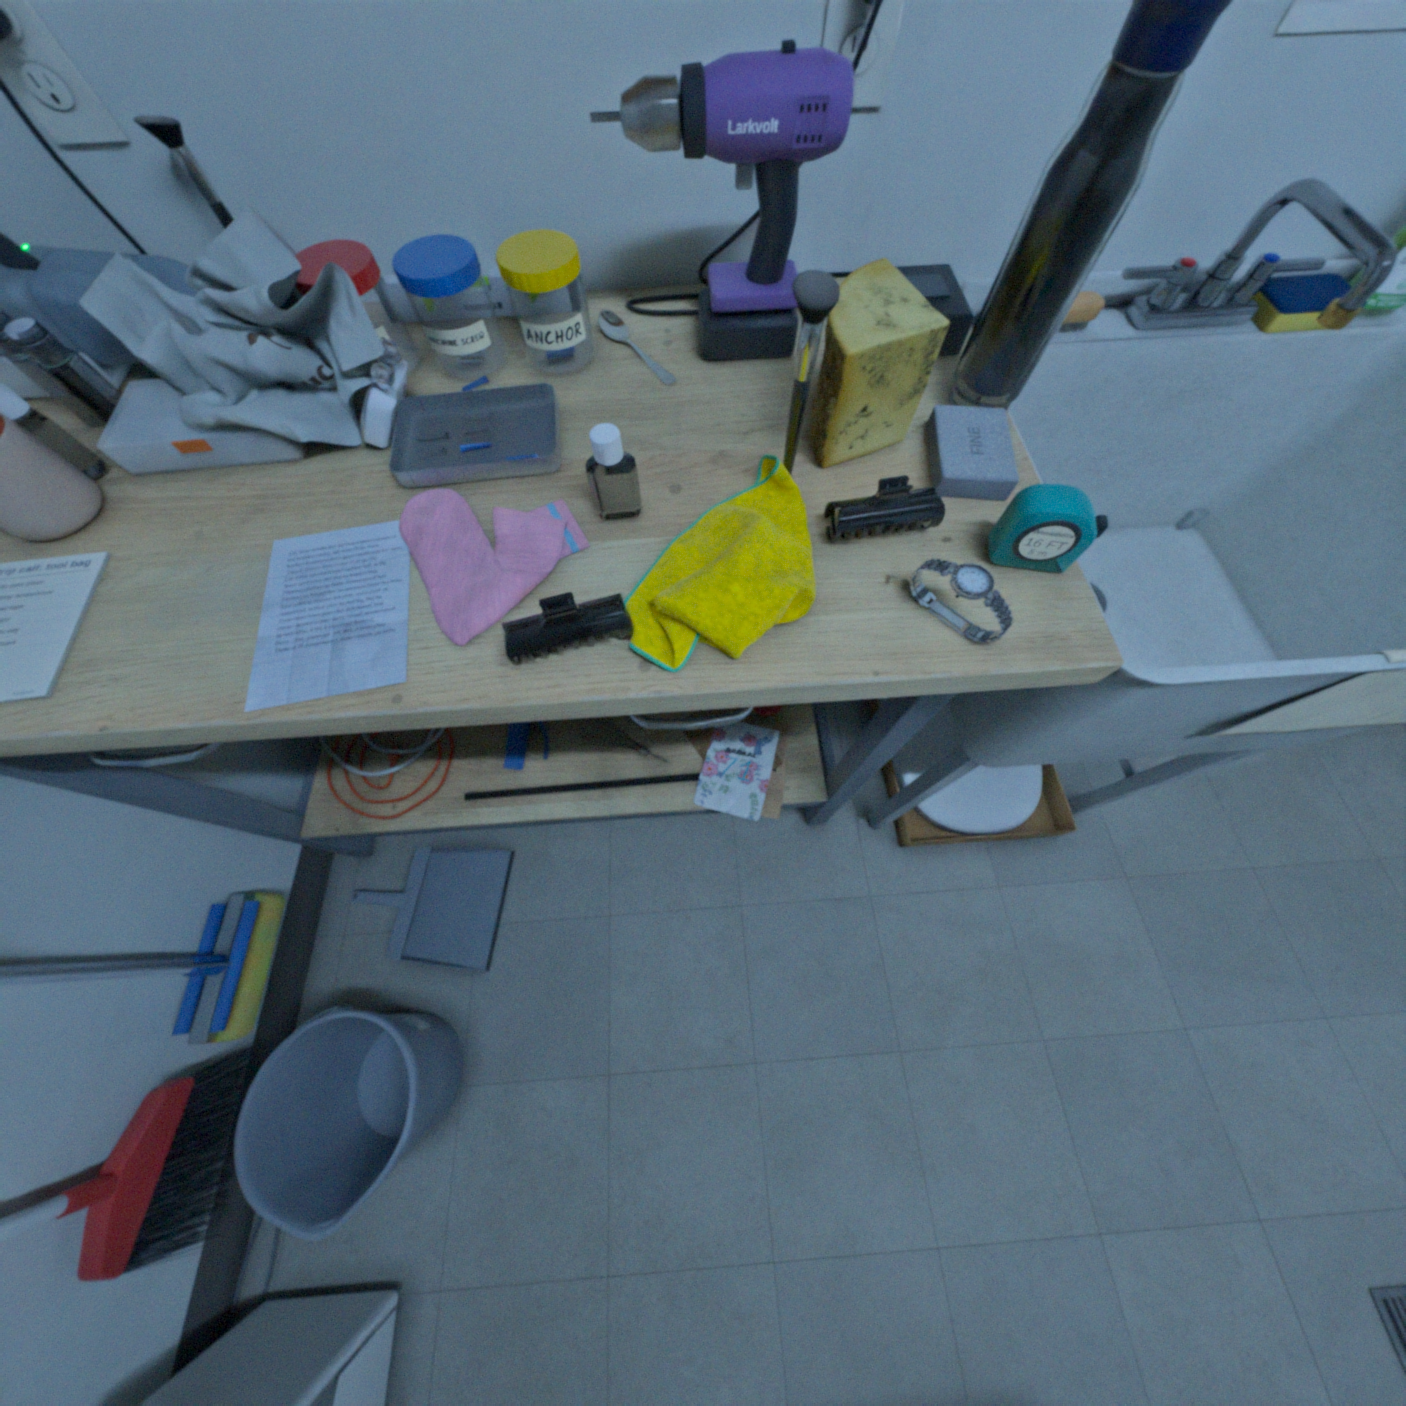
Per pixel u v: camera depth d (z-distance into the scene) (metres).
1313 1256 0.929
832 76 0.398
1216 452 0.797
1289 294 0.638
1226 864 1.209
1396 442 0.673
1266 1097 1.026
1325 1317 0.897
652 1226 0.956
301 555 0.469
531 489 0.501
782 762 1.062
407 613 0.441
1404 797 1.269
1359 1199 0.961
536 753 1.081
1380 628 0.696
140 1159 0.725
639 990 1.115
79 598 0.448
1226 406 0.729
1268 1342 0.886
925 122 0.530
